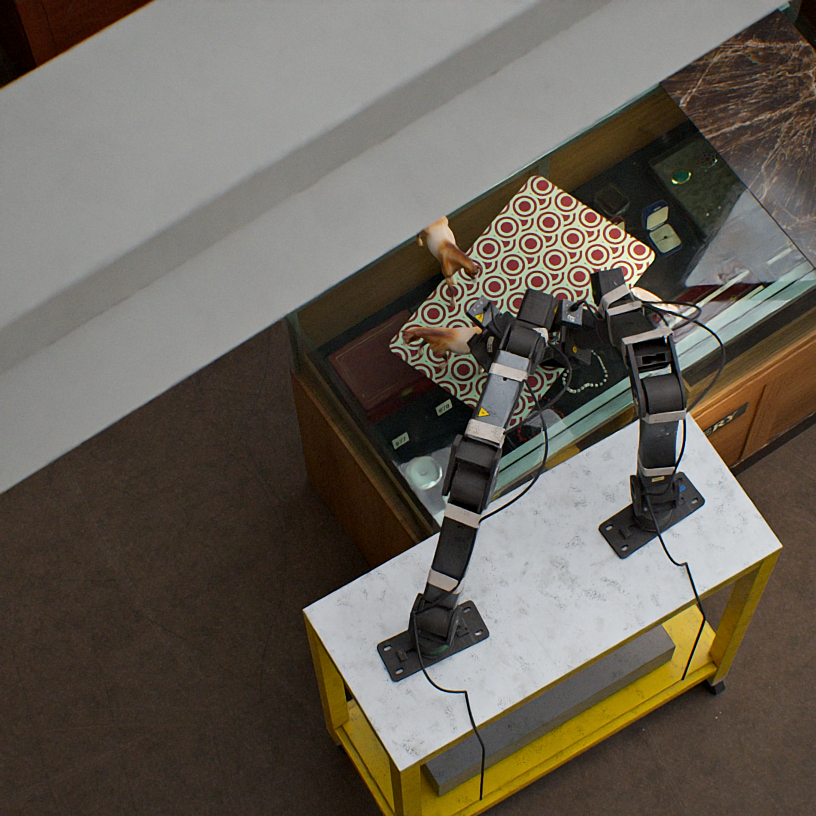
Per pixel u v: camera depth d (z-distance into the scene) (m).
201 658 4.769
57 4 4.933
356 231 1.214
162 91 1.168
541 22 1.209
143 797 4.651
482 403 3.560
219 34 1.181
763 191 4.146
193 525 4.889
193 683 4.747
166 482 4.930
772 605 4.801
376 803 4.460
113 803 4.647
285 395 5.009
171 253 1.164
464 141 1.227
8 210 1.141
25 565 4.857
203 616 4.806
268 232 1.197
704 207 4.454
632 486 3.802
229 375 5.030
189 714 4.721
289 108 1.162
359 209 1.212
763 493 4.903
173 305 1.185
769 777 4.652
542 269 4.088
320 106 1.163
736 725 4.697
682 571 3.854
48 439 1.173
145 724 4.713
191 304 1.188
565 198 4.145
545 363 3.982
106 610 4.814
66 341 1.168
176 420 4.988
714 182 4.476
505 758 4.452
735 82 4.240
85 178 1.148
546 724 4.391
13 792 4.659
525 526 3.890
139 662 4.767
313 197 1.202
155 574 4.845
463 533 3.605
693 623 4.558
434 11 1.185
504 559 3.867
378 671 3.790
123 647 4.781
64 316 1.148
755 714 4.706
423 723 3.753
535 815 4.627
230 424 4.983
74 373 1.173
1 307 1.120
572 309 3.832
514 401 3.565
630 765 4.666
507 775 4.438
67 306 1.141
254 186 1.160
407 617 3.827
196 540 4.875
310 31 1.181
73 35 5.069
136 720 4.717
